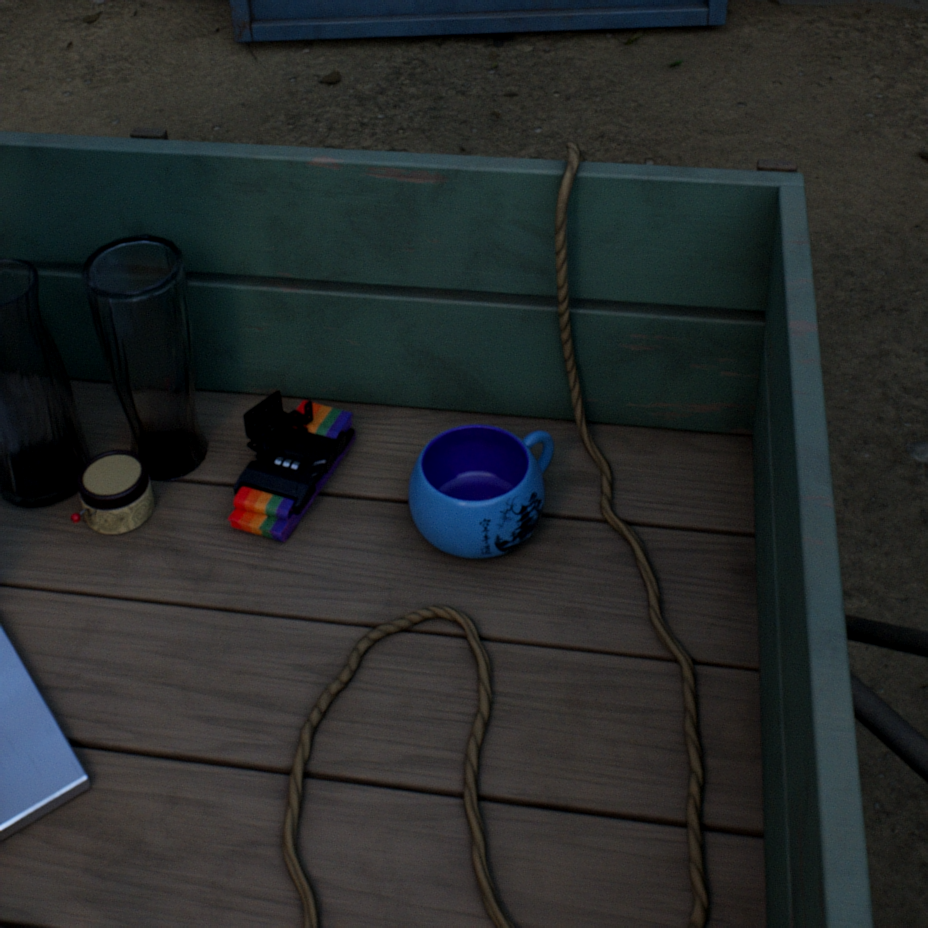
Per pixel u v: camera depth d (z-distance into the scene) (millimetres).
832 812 636
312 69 3059
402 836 915
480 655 1020
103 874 903
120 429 1254
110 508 1132
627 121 2803
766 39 3058
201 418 1261
